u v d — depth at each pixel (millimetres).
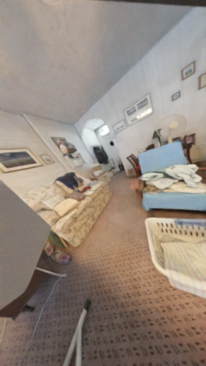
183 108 1482
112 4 772
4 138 1276
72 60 1055
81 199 1144
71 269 731
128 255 677
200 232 587
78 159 2161
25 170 1401
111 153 3889
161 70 1334
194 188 668
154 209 995
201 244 507
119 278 572
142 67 1388
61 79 1218
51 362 391
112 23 882
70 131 2371
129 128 1993
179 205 740
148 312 420
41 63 977
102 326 429
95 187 1410
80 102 1779
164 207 819
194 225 580
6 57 841
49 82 1198
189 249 514
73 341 408
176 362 310
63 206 941
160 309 416
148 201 876
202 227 565
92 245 874
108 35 958
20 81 1066
